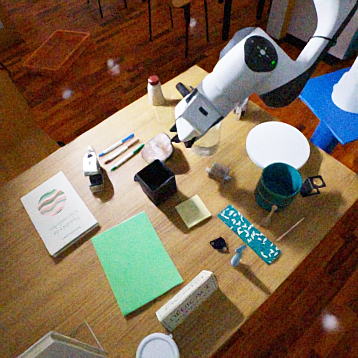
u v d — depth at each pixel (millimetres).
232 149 873
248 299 634
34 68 2366
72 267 709
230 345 1199
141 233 735
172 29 2629
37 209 788
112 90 2201
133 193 815
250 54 421
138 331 616
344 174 791
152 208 784
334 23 474
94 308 650
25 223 789
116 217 778
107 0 3101
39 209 788
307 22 2107
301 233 708
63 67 2361
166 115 976
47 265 716
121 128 960
